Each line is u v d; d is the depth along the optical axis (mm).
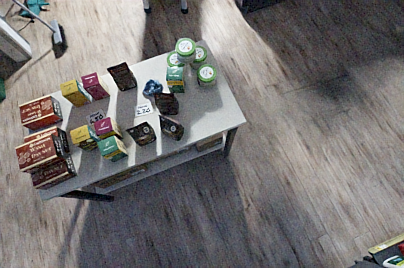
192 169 1797
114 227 1691
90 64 2136
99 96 1156
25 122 1076
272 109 1921
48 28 2286
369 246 1580
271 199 1703
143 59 2128
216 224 1667
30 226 1719
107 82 1210
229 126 1107
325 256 1573
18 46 2037
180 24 2232
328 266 1554
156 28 2230
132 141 1105
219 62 2083
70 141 1118
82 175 1065
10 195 1796
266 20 2202
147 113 1144
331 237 1608
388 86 1938
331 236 1610
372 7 2193
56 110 1121
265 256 1590
